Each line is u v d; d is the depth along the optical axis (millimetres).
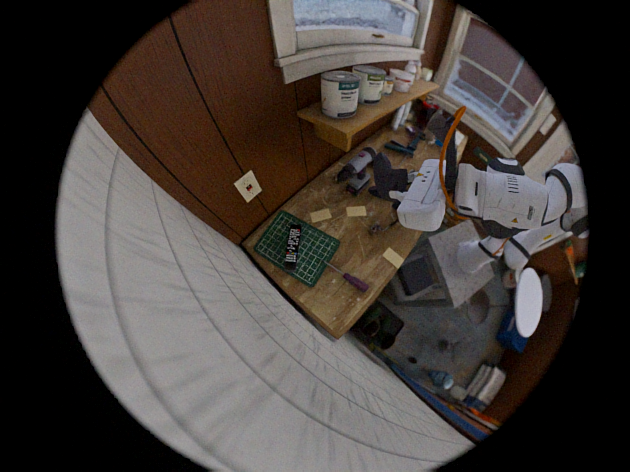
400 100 501
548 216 153
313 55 297
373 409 197
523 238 328
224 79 234
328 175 820
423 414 265
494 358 981
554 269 689
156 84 131
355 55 387
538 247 869
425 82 649
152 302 90
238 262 490
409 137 952
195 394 56
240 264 492
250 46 204
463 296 636
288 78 332
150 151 213
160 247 159
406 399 364
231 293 266
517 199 141
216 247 403
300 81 374
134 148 176
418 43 493
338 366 341
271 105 379
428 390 965
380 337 1052
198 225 392
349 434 101
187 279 173
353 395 222
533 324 524
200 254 273
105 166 93
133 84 91
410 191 293
